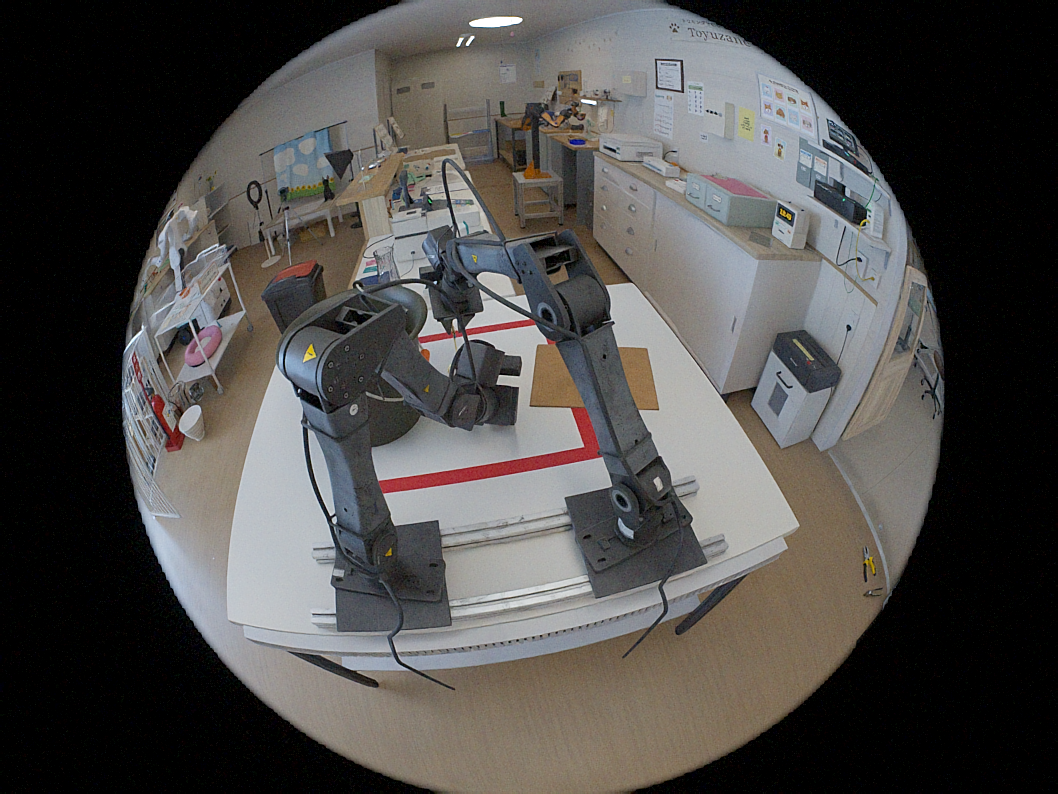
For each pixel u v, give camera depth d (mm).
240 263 4017
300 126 3666
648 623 1048
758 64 1196
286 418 897
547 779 785
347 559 484
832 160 1140
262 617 525
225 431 1952
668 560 594
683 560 591
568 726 973
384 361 414
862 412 1535
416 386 497
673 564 564
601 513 667
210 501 1583
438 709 1018
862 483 1537
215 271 2080
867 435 1758
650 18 1836
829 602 1138
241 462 1788
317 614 531
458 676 1122
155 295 2264
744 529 655
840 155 907
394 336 419
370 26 1772
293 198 4345
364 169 2218
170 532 1366
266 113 3245
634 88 2497
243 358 2478
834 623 1048
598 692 1067
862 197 1050
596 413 530
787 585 1257
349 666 931
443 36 3539
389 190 2551
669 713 965
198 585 1192
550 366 993
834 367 1482
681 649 1152
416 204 1722
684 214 1944
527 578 623
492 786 746
